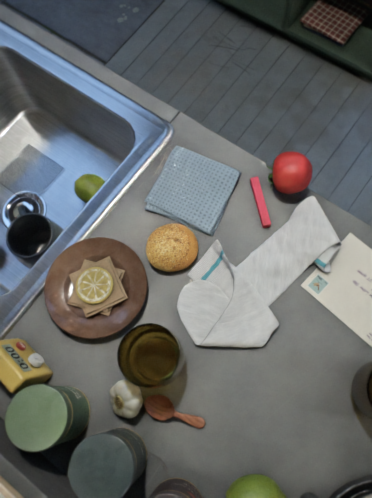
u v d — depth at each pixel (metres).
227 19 1.911
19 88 0.891
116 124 0.767
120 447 0.491
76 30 1.944
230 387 0.599
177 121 0.729
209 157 0.705
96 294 0.623
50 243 0.732
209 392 0.599
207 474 0.569
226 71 1.831
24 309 0.646
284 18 1.713
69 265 0.652
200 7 1.940
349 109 1.742
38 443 0.498
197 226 0.664
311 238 0.634
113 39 1.917
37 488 0.494
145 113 0.733
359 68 1.691
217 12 1.925
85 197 0.827
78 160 0.901
